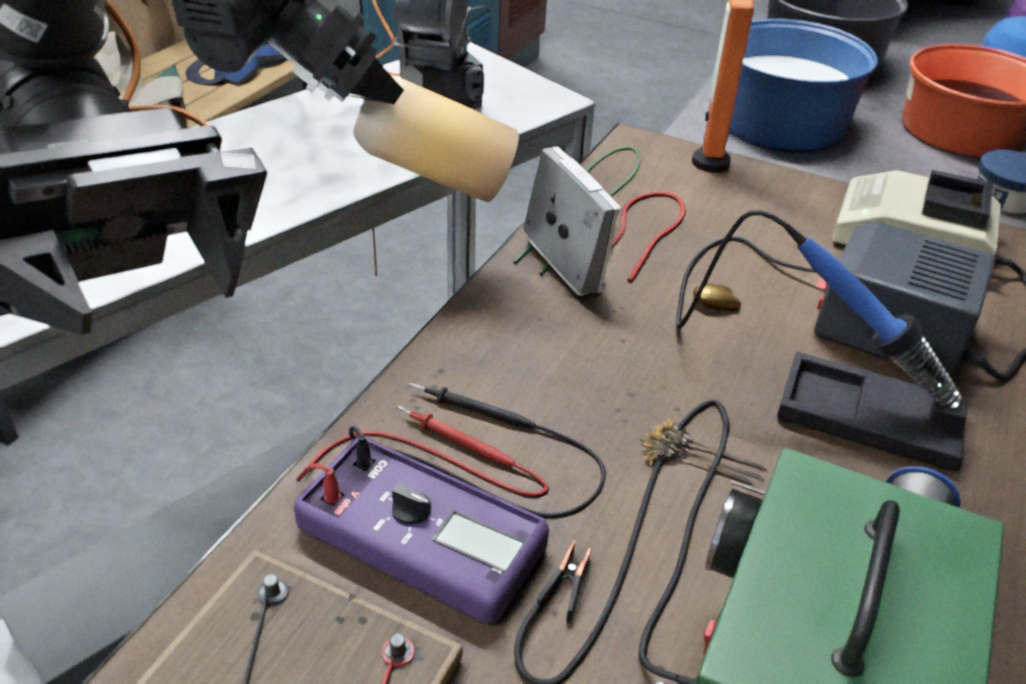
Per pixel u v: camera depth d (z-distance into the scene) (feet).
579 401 2.749
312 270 8.202
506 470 2.530
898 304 2.812
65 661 4.374
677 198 3.624
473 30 9.953
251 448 6.565
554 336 2.974
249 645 2.032
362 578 2.246
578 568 2.295
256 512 2.386
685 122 4.295
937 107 4.100
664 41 12.451
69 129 1.403
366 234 8.666
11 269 1.316
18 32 1.380
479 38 10.141
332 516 2.248
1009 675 2.119
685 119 4.318
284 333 7.534
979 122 4.030
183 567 4.800
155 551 4.869
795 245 3.431
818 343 3.001
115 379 7.043
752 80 3.987
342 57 2.804
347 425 2.635
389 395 2.735
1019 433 2.723
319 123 4.387
